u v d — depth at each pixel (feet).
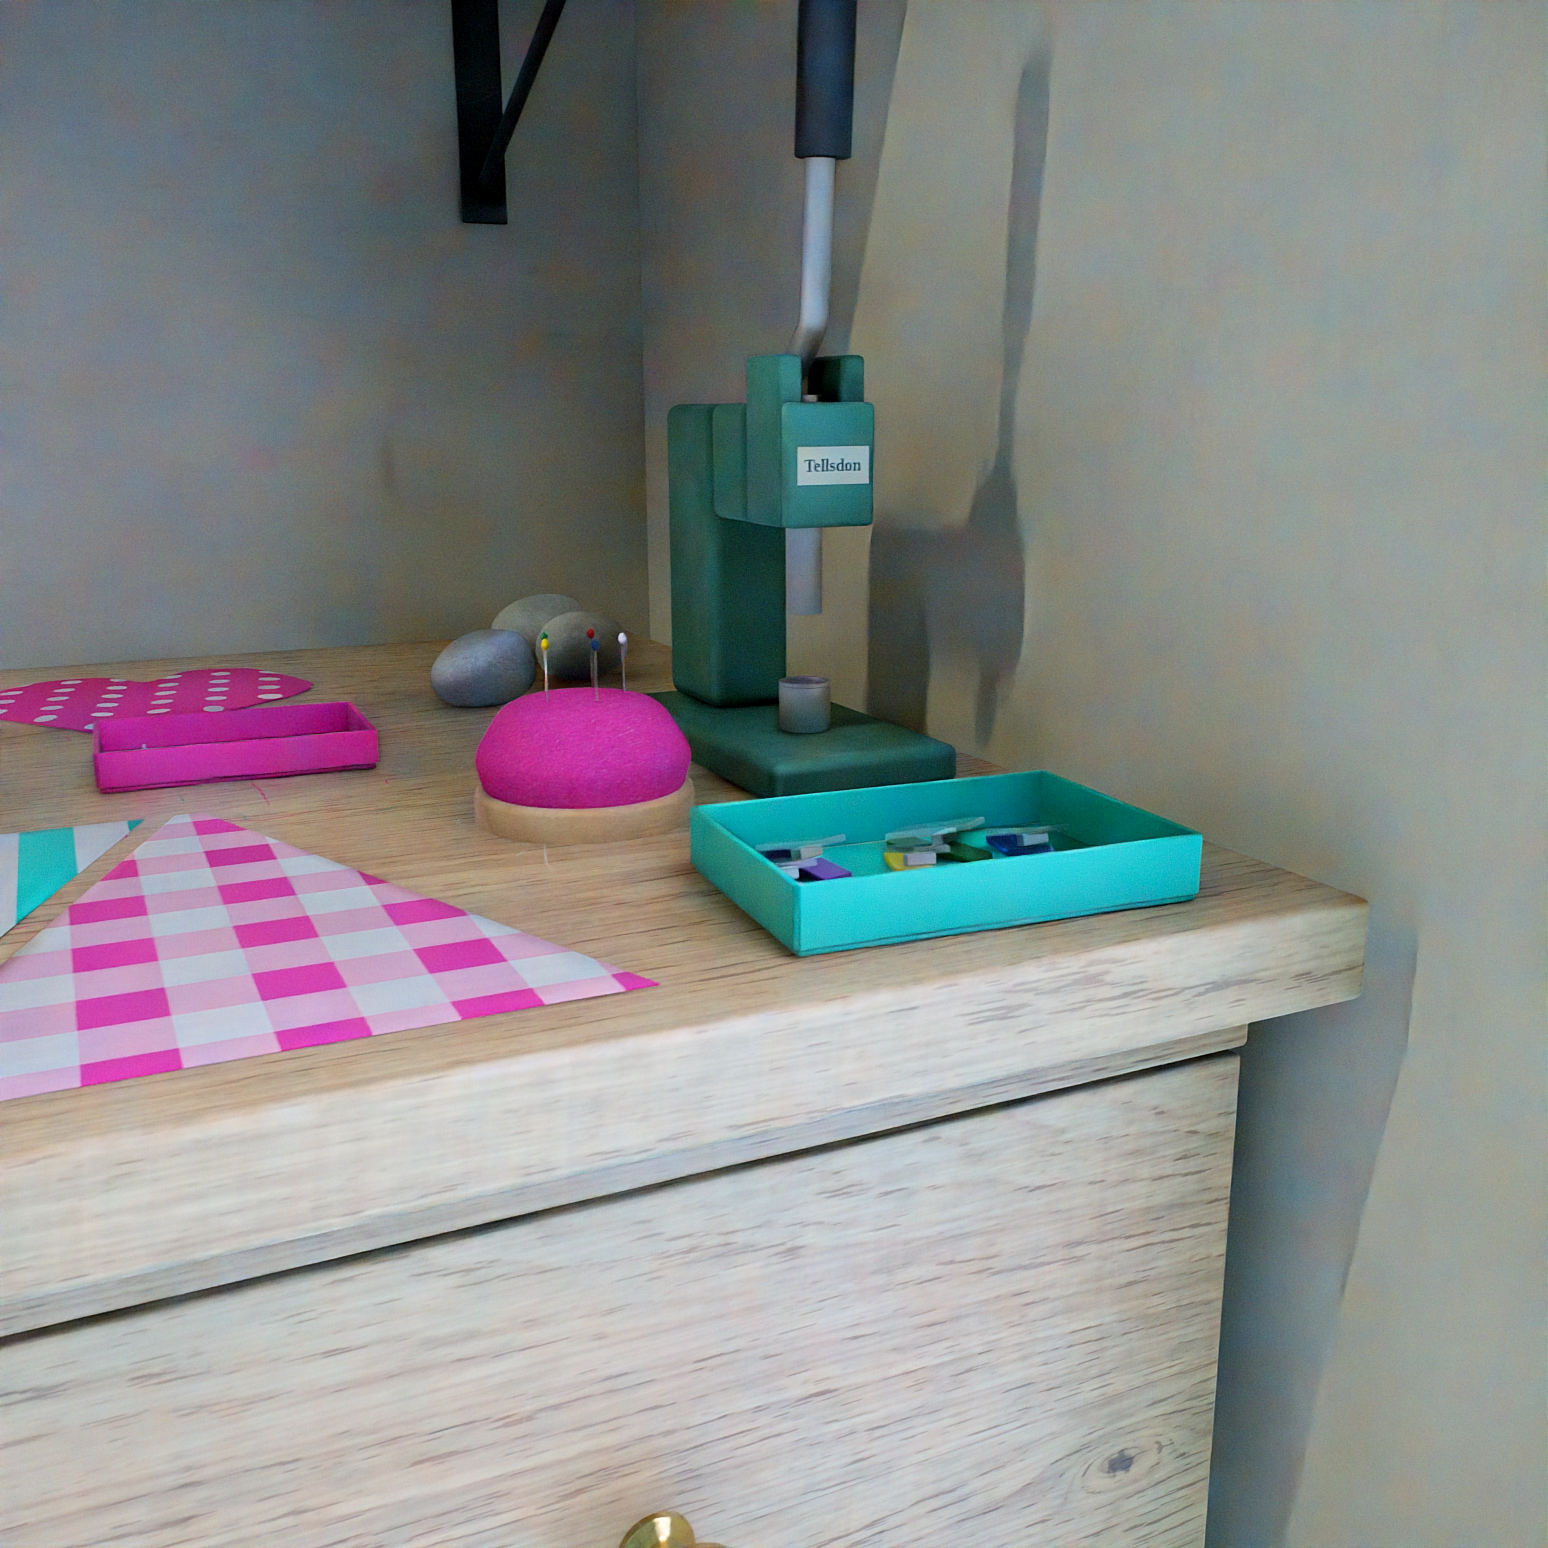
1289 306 1.367
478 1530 1.132
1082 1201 1.328
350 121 2.513
